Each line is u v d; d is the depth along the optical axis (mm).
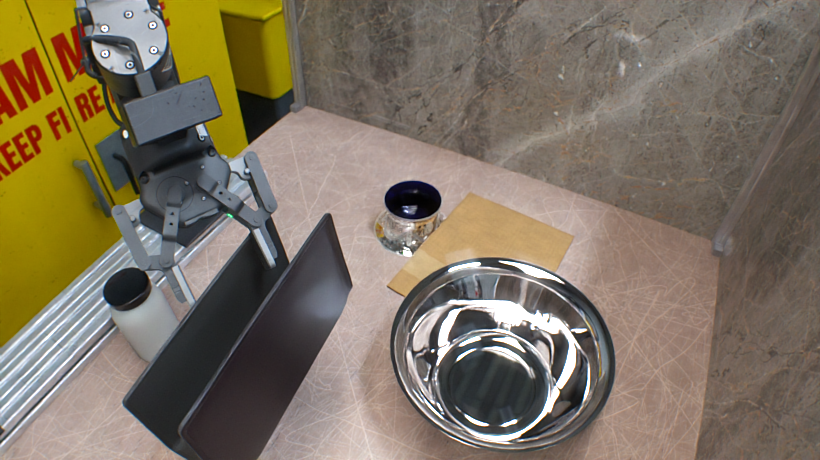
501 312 739
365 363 717
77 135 1123
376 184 994
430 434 644
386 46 980
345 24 988
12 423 577
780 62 659
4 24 862
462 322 737
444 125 1042
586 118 882
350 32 996
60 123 1067
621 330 767
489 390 691
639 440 638
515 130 970
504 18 832
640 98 809
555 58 837
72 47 1027
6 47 883
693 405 674
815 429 366
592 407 558
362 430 645
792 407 420
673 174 867
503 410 669
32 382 619
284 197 960
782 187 660
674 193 890
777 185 684
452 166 1041
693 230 918
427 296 677
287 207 940
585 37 788
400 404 674
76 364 666
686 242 908
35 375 622
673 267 862
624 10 730
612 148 895
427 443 635
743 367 582
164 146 392
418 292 671
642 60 767
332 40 1029
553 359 704
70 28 1003
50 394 629
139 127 326
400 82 1022
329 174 1012
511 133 978
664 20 710
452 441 638
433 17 892
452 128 1037
